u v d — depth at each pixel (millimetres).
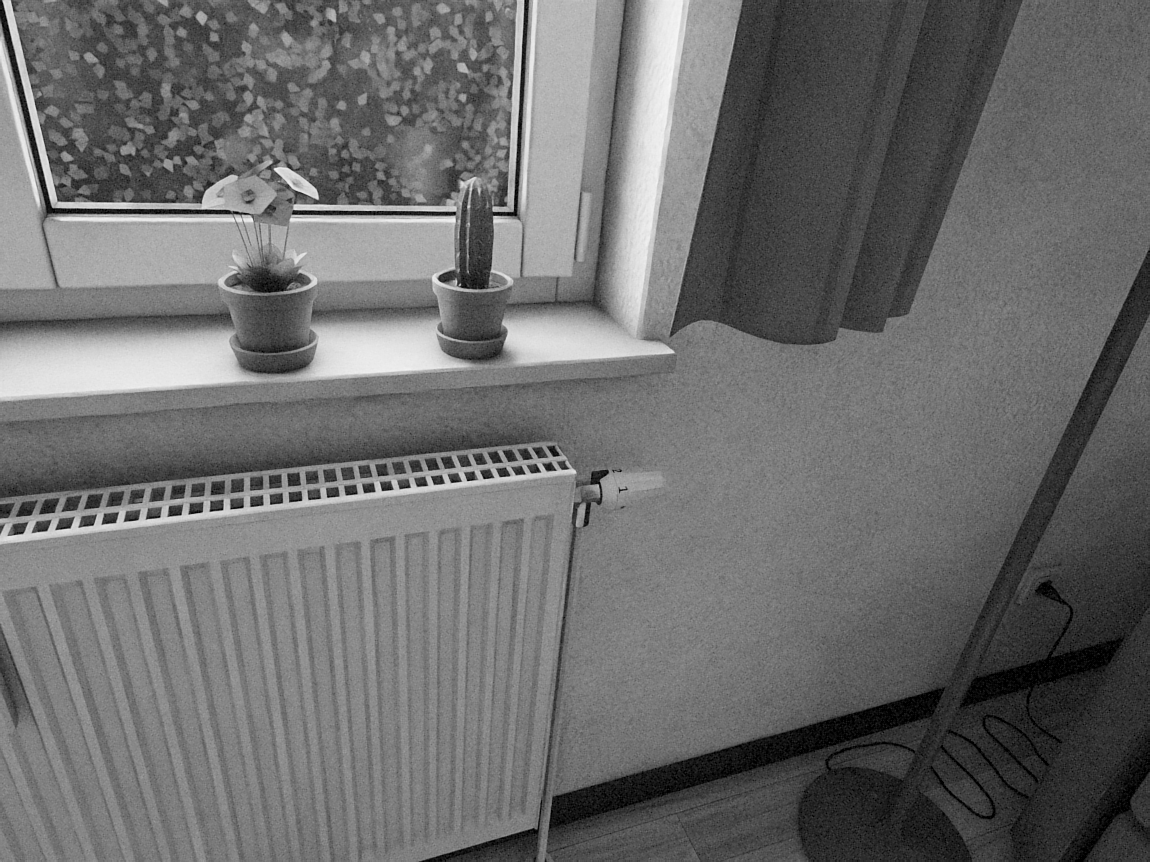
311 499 719
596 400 862
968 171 892
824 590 1196
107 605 669
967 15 586
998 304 1020
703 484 988
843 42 557
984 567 1331
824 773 1345
